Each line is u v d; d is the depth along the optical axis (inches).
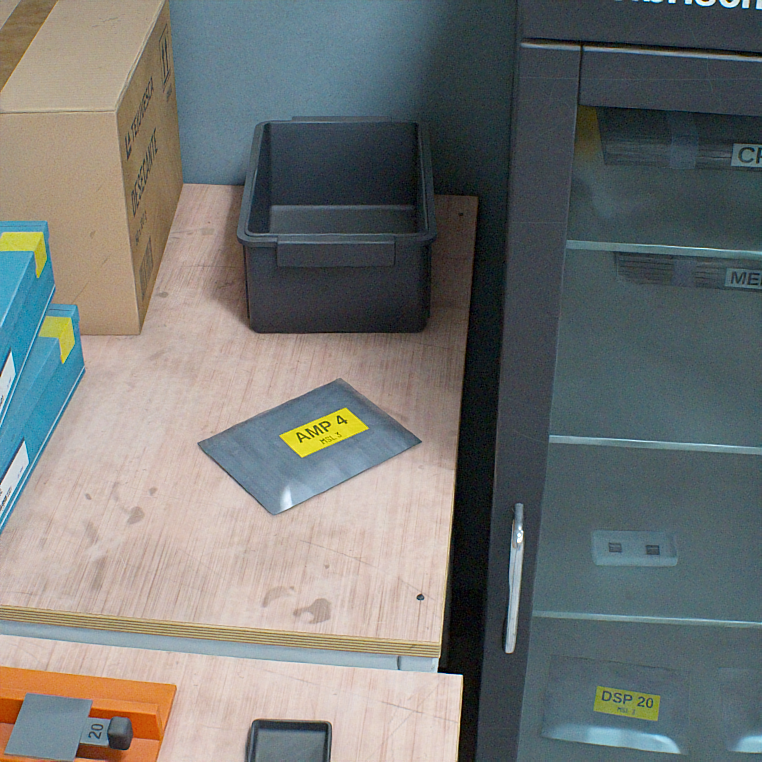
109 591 43.87
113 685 40.25
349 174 63.49
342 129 62.16
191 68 64.09
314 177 63.57
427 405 52.16
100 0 59.97
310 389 53.02
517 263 41.26
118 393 52.81
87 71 53.14
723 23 36.19
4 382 45.81
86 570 44.67
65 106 50.38
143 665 41.24
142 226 56.11
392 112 64.38
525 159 39.24
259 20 62.35
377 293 54.95
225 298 58.45
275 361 54.57
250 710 39.80
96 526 46.47
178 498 47.70
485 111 63.85
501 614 49.79
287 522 46.69
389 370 54.05
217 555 45.32
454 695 40.29
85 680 40.39
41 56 54.58
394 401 52.37
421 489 48.11
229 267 60.56
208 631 42.83
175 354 54.99
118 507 47.29
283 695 40.30
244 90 64.49
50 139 50.96
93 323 55.77
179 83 64.60
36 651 41.64
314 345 55.50
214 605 43.40
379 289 54.85
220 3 62.04
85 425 51.14
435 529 46.39
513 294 41.90
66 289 54.83
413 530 46.35
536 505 46.63
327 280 54.60
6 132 50.79
